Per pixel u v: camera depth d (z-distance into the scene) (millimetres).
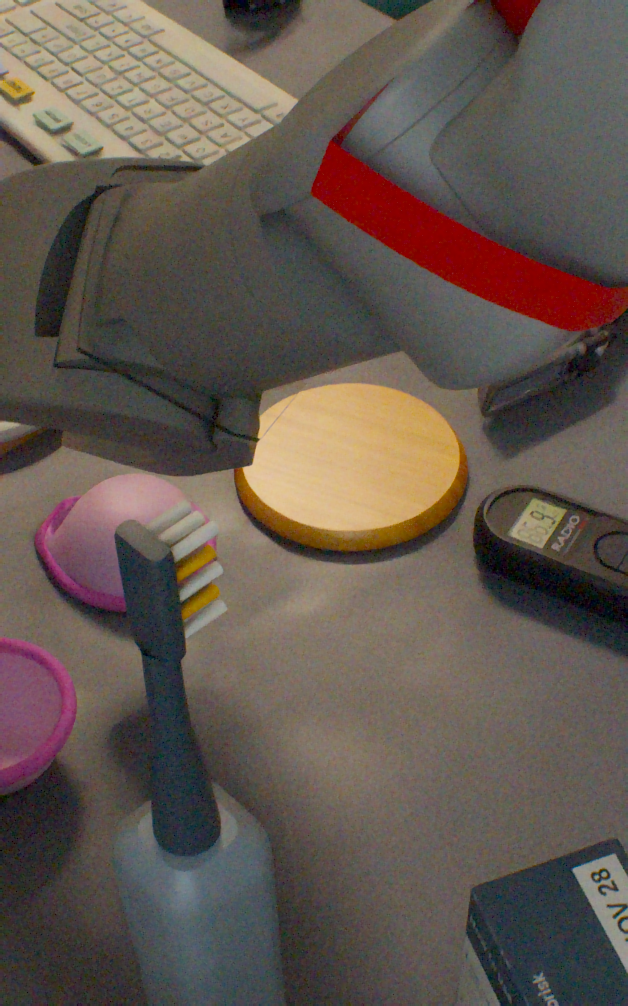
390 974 461
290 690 549
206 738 534
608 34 251
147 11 952
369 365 688
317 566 595
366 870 491
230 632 571
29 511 623
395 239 303
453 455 626
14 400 441
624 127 260
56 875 492
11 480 638
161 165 445
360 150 297
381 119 293
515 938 290
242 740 533
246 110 840
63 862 496
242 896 285
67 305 444
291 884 488
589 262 292
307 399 656
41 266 450
